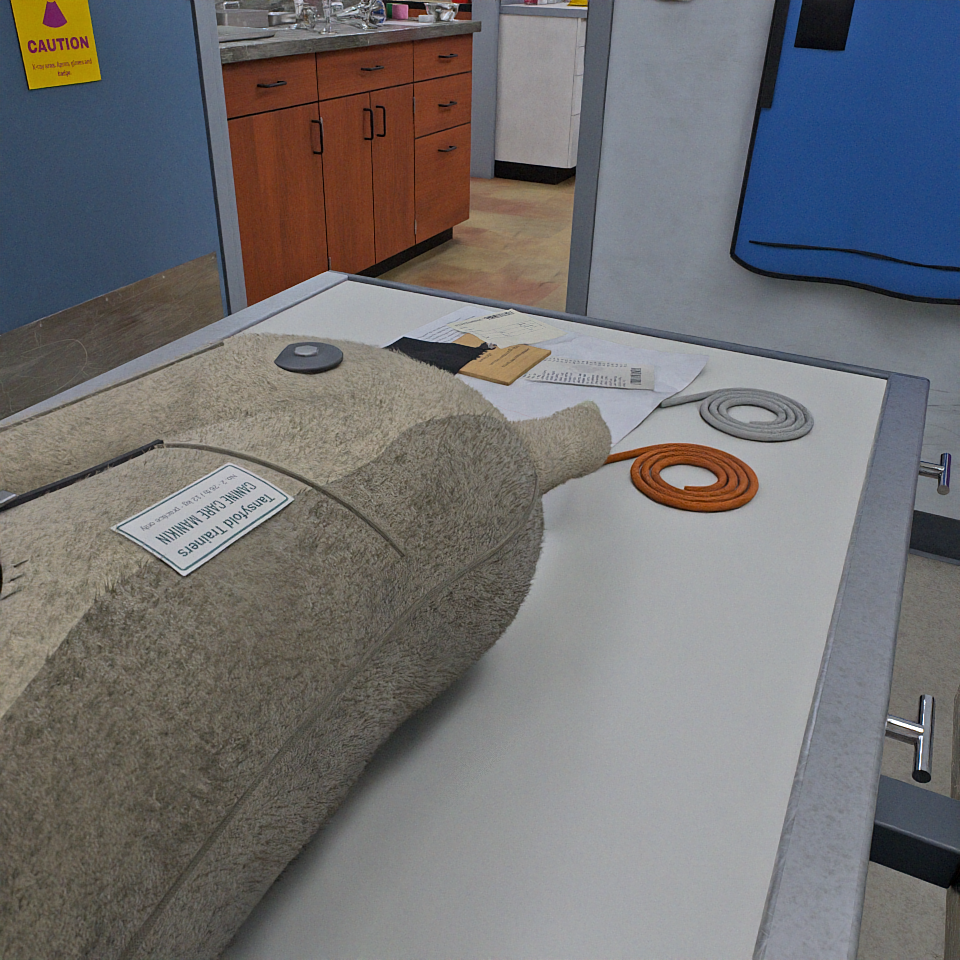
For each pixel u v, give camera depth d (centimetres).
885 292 175.9
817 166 171.8
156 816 24.8
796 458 69.7
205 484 33.4
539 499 45.0
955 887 61.9
